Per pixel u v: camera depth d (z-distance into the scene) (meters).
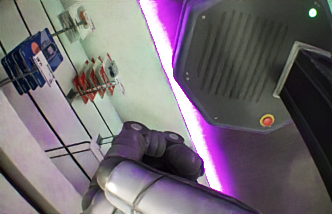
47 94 0.585
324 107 0.516
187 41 0.682
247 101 0.780
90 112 0.770
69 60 0.722
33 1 0.594
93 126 0.766
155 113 0.960
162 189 0.088
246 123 0.826
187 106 1.095
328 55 0.672
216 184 1.370
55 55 0.478
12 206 0.151
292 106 0.659
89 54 0.835
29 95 0.527
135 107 0.947
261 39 0.672
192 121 1.137
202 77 0.738
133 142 0.119
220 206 0.083
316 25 0.641
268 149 1.228
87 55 0.837
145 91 0.910
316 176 1.355
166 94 0.915
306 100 0.594
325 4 0.606
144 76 0.878
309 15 0.627
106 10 0.755
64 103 0.647
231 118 0.815
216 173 1.321
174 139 0.138
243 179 1.349
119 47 0.822
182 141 0.139
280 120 0.818
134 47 0.822
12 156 0.179
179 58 0.713
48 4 0.665
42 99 0.561
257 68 0.718
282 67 0.715
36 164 0.205
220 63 0.713
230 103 0.785
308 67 0.605
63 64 0.686
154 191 0.088
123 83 0.894
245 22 0.648
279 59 0.702
